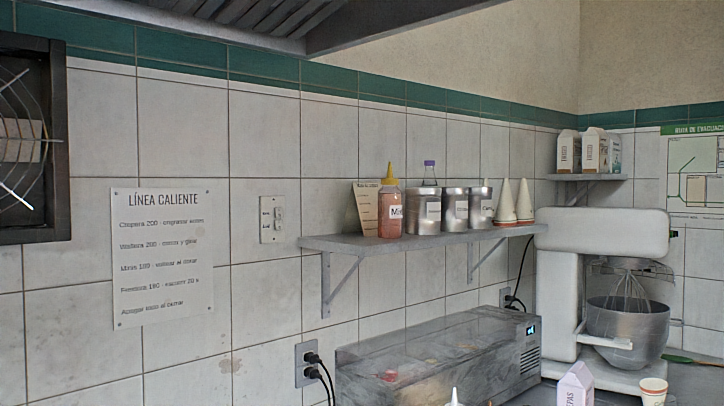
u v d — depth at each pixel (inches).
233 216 45.77
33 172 34.85
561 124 89.01
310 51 48.63
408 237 50.17
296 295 50.85
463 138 69.32
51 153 33.56
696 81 79.59
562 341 70.02
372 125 57.37
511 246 78.80
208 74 43.70
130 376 40.02
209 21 42.32
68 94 36.44
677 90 81.53
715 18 77.52
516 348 62.71
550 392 65.24
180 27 40.65
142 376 40.66
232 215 45.70
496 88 74.51
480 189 58.85
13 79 31.47
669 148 82.51
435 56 64.65
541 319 66.91
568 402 50.67
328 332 53.88
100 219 38.16
